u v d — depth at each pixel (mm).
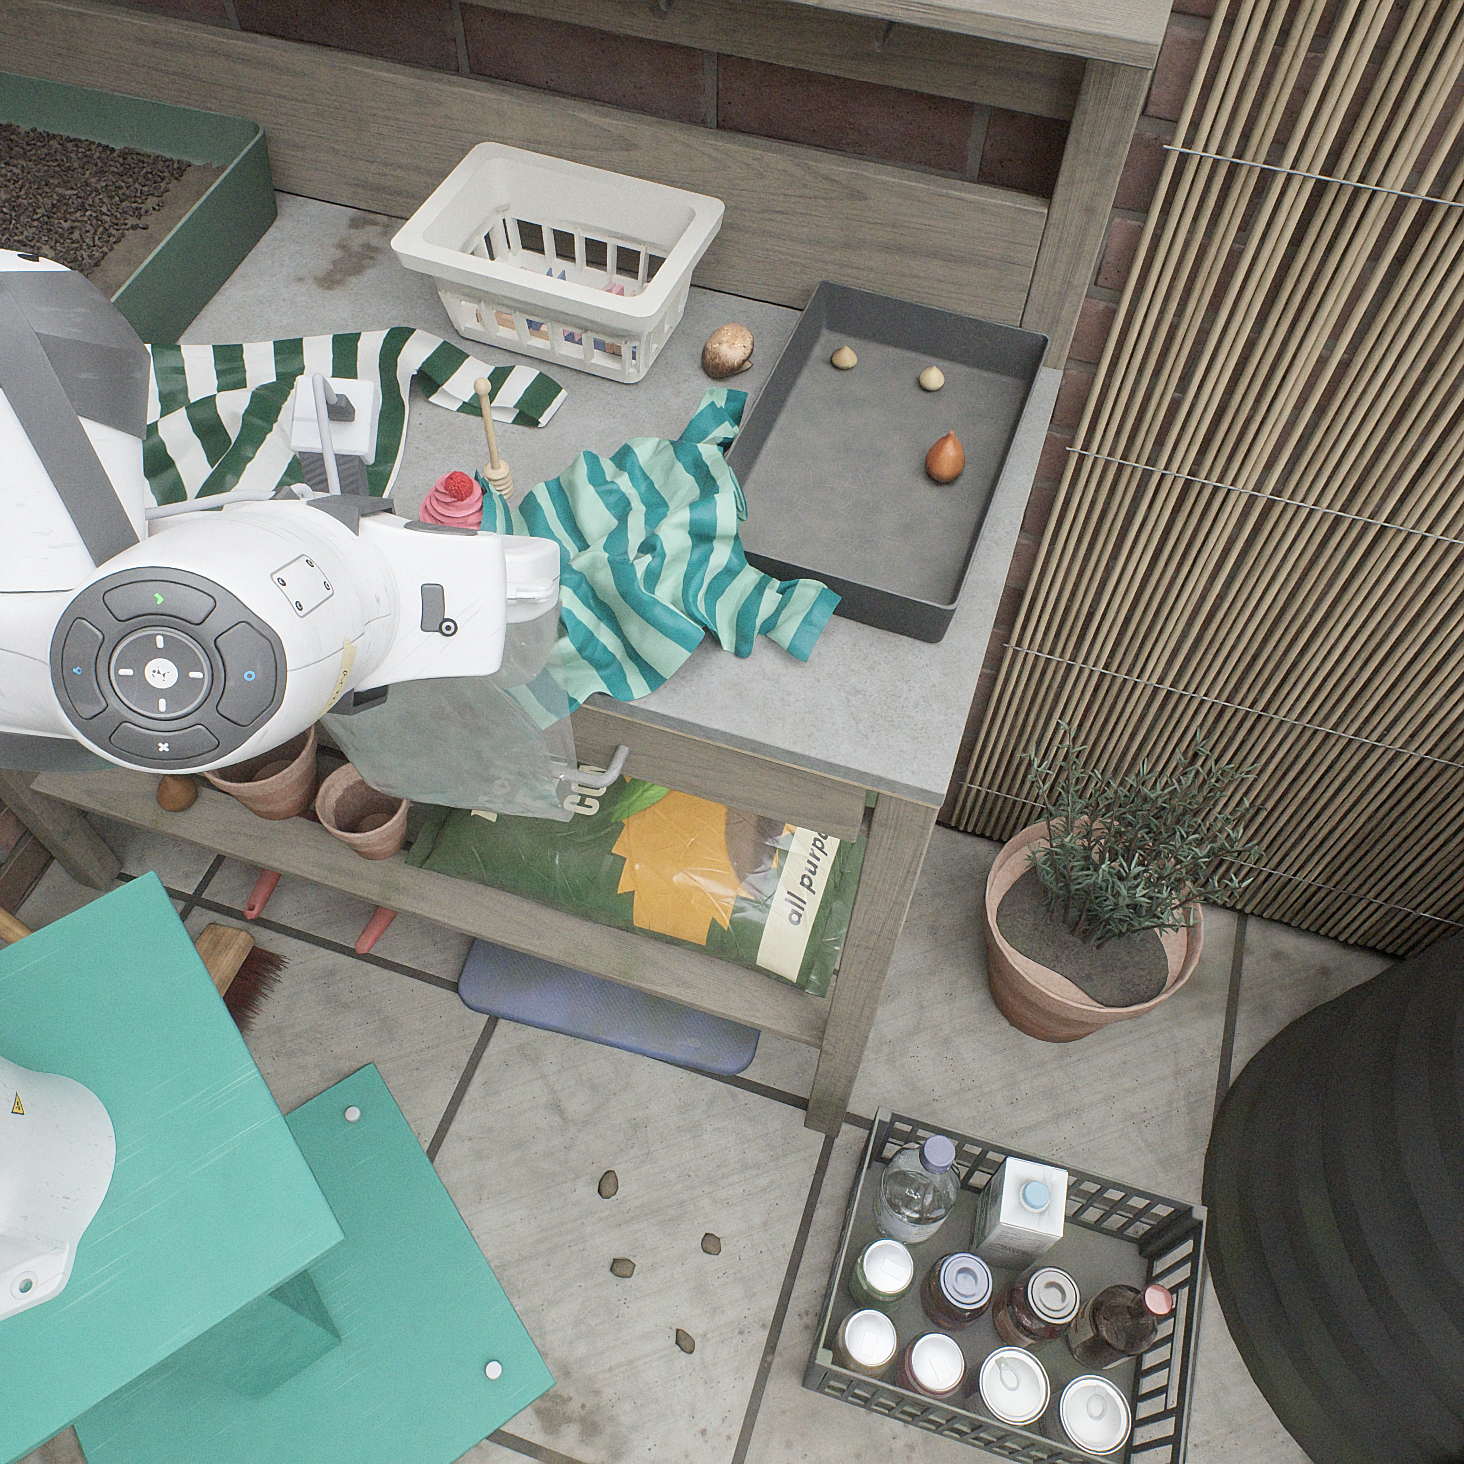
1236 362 1076
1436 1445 1202
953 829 1814
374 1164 1524
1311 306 994
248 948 1582
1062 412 1175
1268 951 1716
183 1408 1377
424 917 1445
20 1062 904
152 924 965
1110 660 1428
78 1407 784
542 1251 1486
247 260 1136
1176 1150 1567
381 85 1065
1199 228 972
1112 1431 1294
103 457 450
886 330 1070
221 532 439
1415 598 1196
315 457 582
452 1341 1419
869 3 801
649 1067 1611
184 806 1492
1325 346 1042
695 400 1045
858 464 1004
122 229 1089
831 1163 1549
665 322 1031
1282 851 1581
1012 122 974
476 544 551
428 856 1434
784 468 1000
